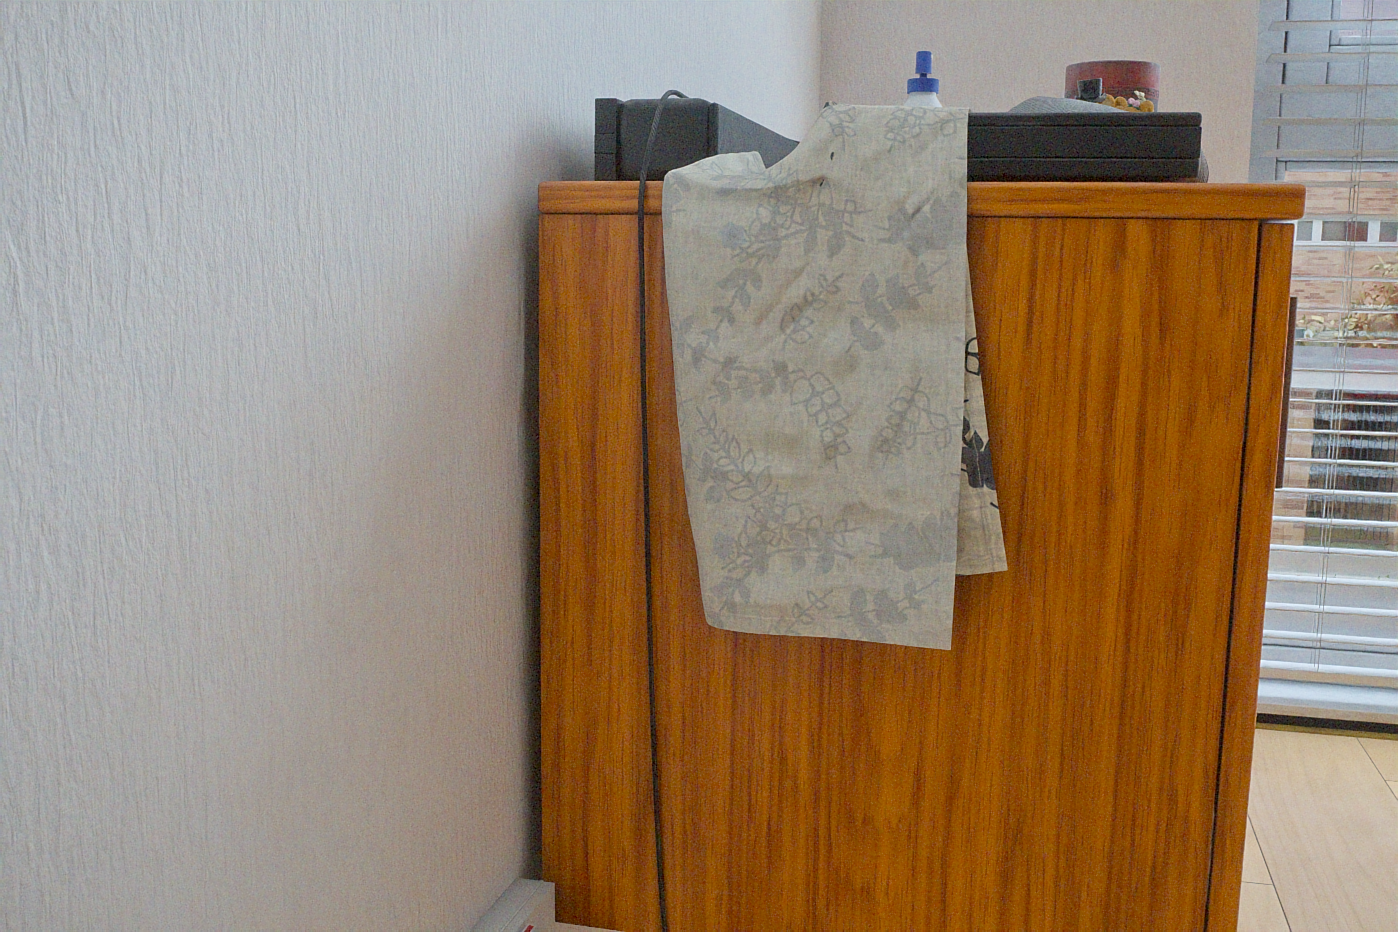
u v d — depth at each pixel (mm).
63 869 473
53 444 459
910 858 850
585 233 842
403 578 725
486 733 850
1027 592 808
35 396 449
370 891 705
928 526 785
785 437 802
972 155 798
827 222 796
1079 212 766
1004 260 783
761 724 861
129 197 491
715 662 863
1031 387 790
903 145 790
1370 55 1790
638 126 885
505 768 884
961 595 818
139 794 514
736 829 876
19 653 448
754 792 869
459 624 801
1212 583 781
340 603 660
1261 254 751
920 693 833
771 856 873
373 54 663
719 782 874
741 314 801
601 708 887
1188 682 793
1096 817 818
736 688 862
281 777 614
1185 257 759
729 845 879
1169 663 794
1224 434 768
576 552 875
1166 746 801
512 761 896
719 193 804
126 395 495
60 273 458
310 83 608
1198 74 1824
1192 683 792
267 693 599
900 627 789
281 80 584
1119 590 795
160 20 502
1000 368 793
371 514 686
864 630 797
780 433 802
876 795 850
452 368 773
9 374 437
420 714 754
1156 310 767
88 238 470
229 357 558
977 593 815
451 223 762
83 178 466
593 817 900
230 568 566
